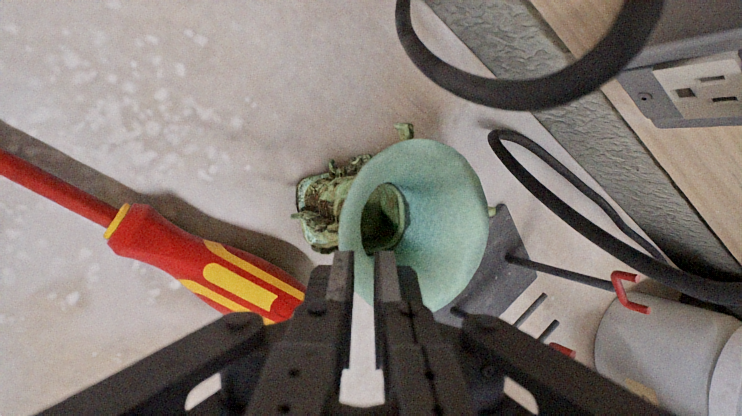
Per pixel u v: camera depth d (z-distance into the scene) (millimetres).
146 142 210
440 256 197
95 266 205
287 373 82
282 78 237
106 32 197
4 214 187
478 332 104
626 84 197
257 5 227
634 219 464
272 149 239
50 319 199
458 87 115
